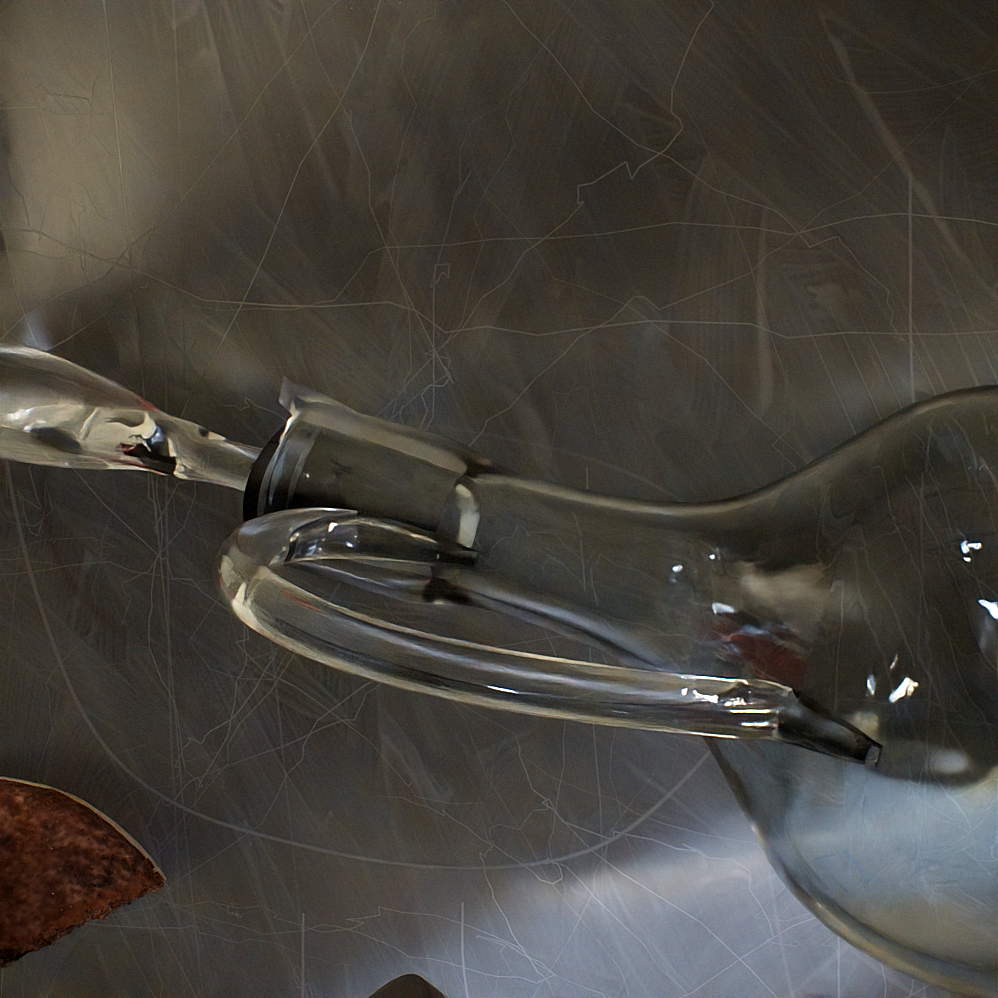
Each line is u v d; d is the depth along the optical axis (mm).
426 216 396
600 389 394
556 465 400
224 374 417
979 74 360
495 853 425
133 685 441
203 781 442
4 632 448
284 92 399
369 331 406
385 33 390
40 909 444
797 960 410
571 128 384
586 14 378
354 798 432
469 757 421
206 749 440
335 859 436
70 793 453
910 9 361
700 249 382
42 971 467
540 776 417
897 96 365
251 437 419
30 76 414
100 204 417
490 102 387
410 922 435
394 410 408
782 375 383
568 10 379
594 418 396
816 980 410
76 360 427
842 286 376
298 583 424
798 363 381
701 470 392
